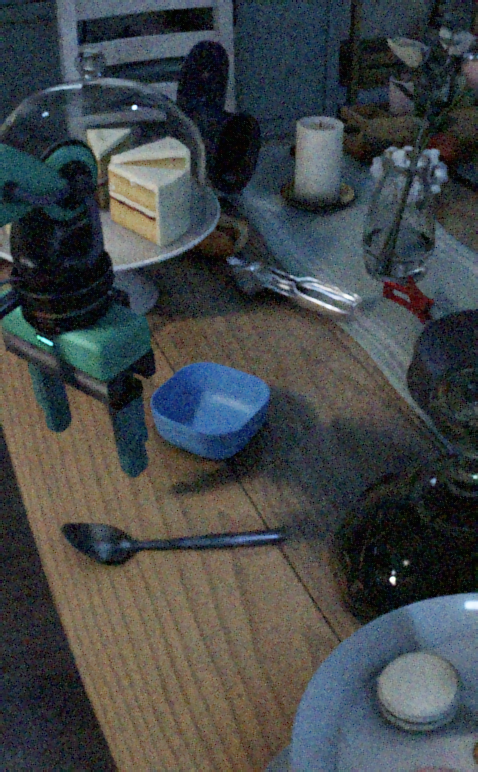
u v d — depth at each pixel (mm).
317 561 683
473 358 878
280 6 3270
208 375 855
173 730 527
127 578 653
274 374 918
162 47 1942
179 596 641
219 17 1967
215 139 1232
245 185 1263
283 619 627
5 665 1339
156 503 734
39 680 1321
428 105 1033
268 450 807
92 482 752
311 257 1153
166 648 593
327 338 984
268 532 708
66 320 548
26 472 755
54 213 512
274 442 818
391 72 3794
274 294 1066
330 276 1109
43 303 536
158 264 1121
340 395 889
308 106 3508
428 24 4160
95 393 563
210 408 849
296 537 707
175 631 609
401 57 1028
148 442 807
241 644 602
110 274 563
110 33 3451
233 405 848
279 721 541
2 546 1601
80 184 506
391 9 4033
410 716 372
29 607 1469
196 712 543
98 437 809
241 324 1002
